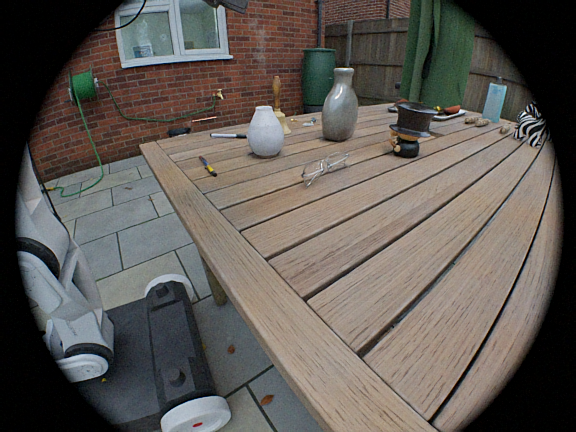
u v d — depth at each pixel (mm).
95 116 2460
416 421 131
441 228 303
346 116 595
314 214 336
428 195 380
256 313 205
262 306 211
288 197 381
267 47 3289
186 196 388
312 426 674
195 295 1115
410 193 386
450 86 634
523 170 484
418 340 179
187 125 3158
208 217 334
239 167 495
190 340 731
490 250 264
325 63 3325
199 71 2927
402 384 152
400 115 492
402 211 340
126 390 604
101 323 589
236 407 722
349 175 450
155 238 1488
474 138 699
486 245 272
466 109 3494
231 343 916
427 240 283
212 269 274
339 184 418
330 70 3399
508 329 177
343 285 229
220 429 664
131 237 1498
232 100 3368
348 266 253
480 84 3175
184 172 477
